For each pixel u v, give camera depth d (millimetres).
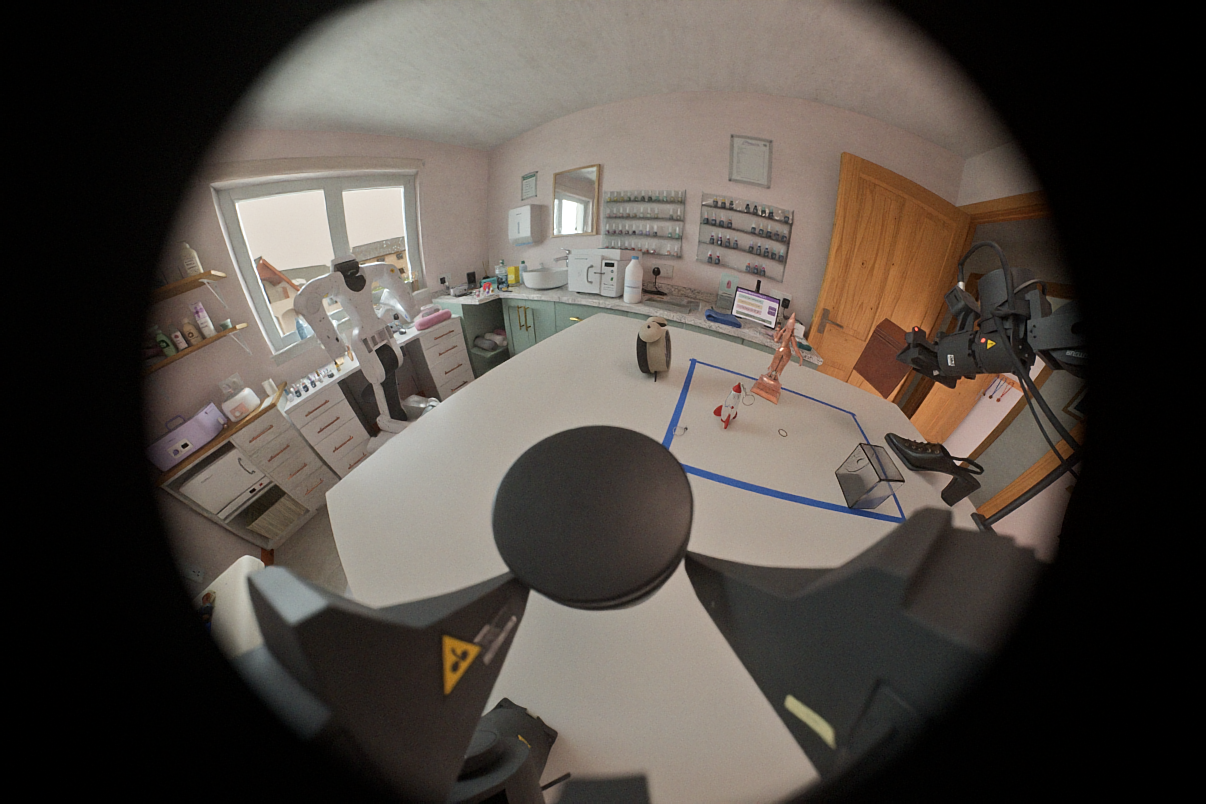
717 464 295
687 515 58
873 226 469
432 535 170
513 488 72
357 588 80
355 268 481
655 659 97
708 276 1244
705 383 477
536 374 477
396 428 850
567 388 439
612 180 1125
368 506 165
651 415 384
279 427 350
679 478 69
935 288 365
